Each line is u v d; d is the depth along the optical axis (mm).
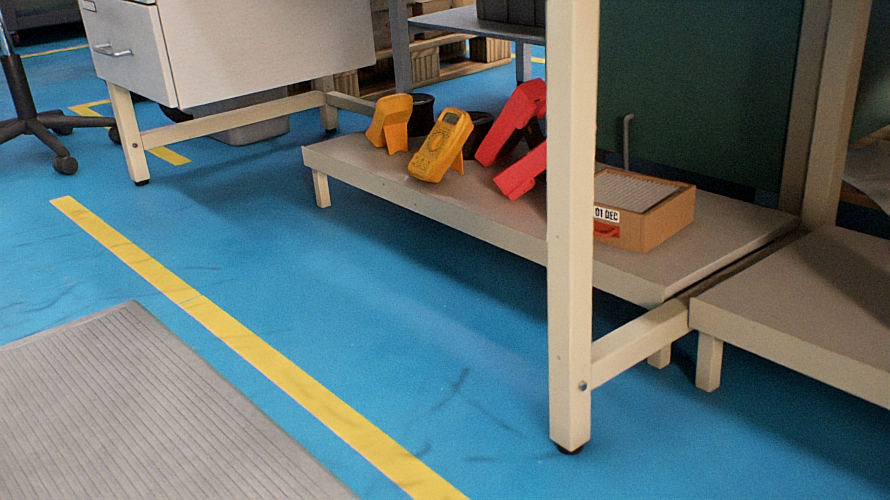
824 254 1211
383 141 1792
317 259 1646
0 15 2210
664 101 1611
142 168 2094
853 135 1569
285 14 1749
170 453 1120
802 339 1008
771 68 1423
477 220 1427
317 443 1121
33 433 1185
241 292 1539
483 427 1127
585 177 904
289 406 1202
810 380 1179
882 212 1664
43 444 1159
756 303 1098
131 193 2061
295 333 1389
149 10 1575
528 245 1342
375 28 2689
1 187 2162
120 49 1767
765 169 1492
